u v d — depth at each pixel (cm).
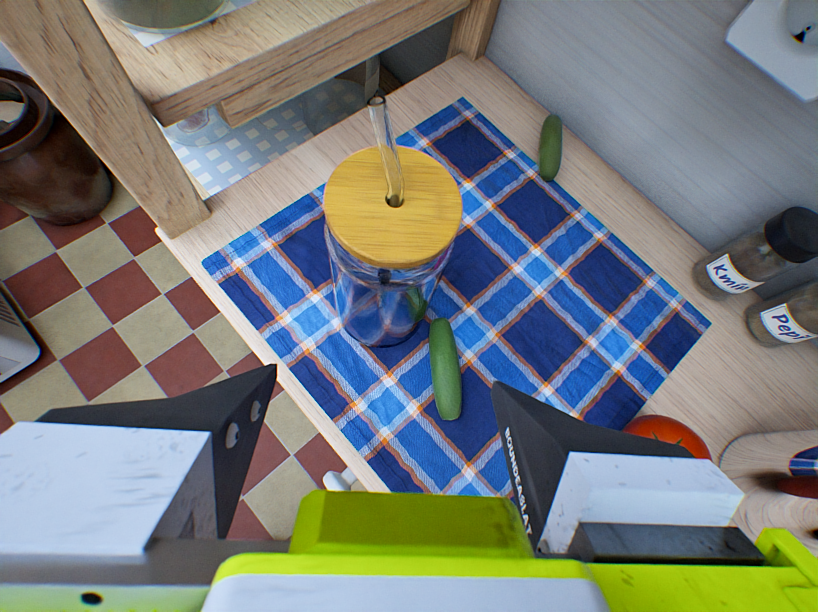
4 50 102.6
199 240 35.0
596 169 43.6
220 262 34.5
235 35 30.2
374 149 21.5
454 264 37.3
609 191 42.8
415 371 33.4
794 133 31.2
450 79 45.3
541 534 10.9
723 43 31.0
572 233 40.3
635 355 36.5
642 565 8.5
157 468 7.7
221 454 9.6
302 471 108.1
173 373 112.3
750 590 8.3
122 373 110.6
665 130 38.0
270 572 5.2
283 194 37.6
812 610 7.9
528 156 43.0
